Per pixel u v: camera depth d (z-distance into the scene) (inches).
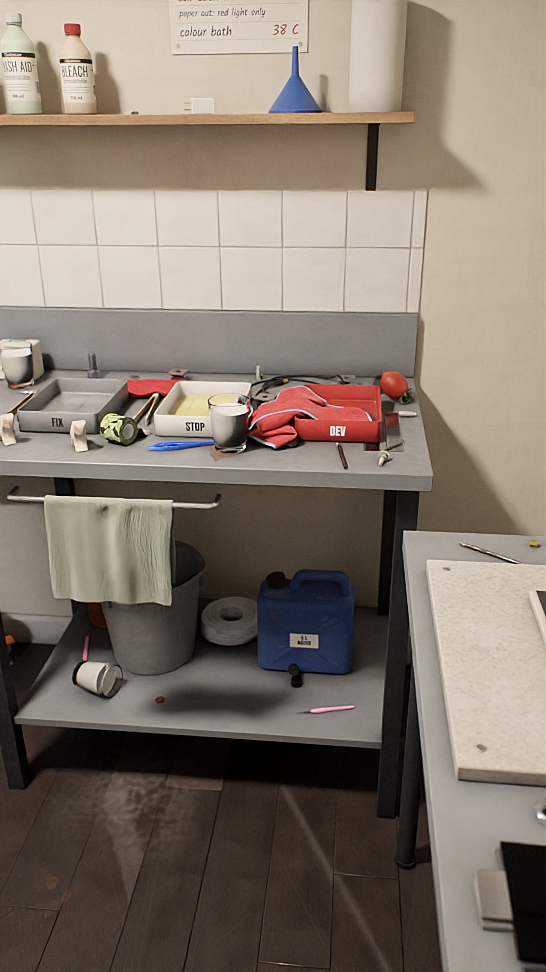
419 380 77.42
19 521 89.44
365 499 83.63
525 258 71.53
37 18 67.48
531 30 64.07
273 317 75.40
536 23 63.84
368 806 72.71
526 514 82.39
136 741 80.59
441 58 65.54
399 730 66.98
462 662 40.87
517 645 42.18
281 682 75.65
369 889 64.92
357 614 86.05
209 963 59.41
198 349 77.56
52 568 59.67
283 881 65.65
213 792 74.35
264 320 75.62
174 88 68.62
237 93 68.25
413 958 59.65
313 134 68.99
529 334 74.40
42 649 94.89
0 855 68.30
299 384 74.96
